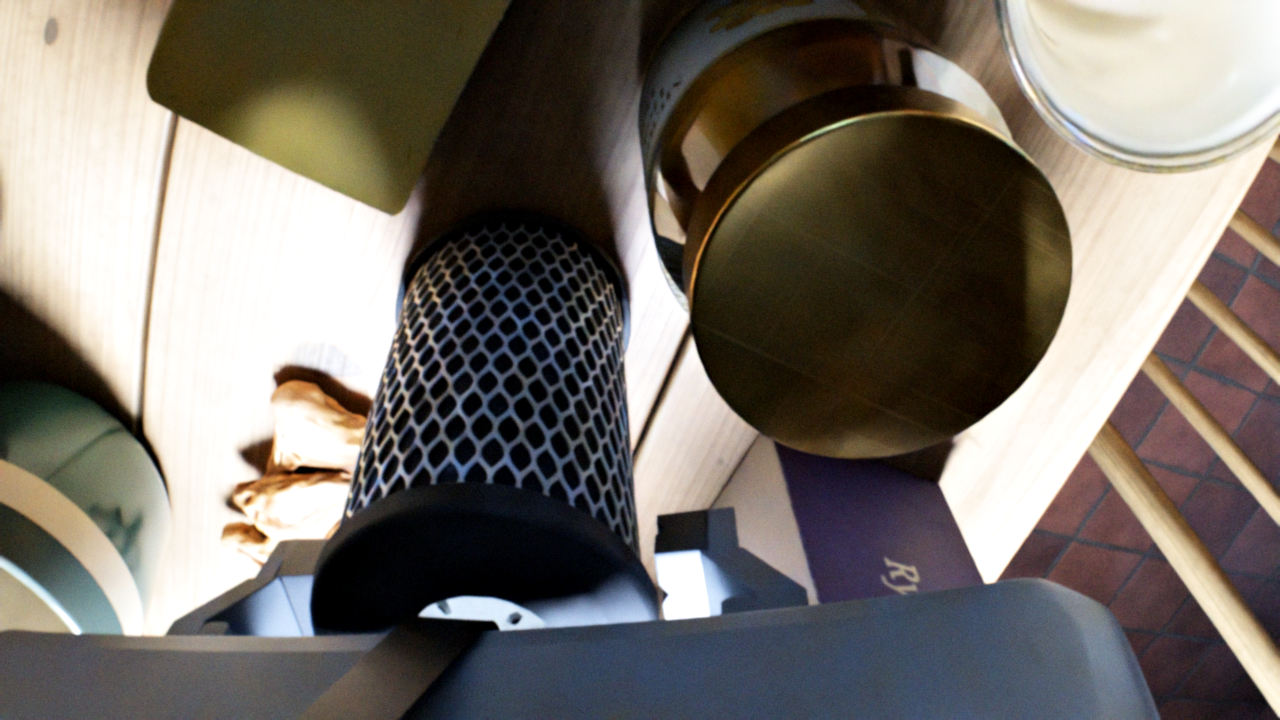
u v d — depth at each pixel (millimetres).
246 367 261
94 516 224
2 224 220
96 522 224
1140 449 1381
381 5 183
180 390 260
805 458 296
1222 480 1454
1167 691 1741
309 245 246
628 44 237
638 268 269
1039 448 330
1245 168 287
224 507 284
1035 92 201
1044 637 128
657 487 309
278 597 168
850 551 266
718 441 304
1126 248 294
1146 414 1347
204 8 173
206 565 294
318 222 244
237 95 185
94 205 225
